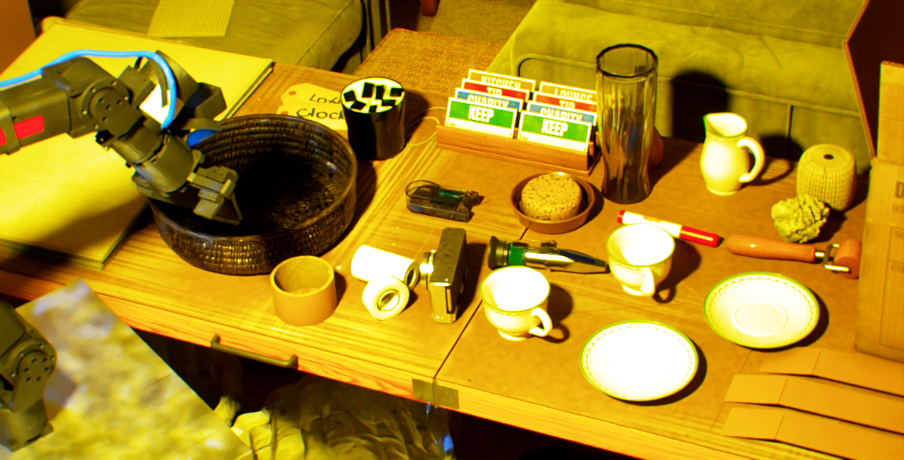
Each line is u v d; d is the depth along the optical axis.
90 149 2.533
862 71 1.953
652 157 2.439
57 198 2.445
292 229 2.275
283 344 2.231
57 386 2.135
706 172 2.386
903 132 1.925
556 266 2.277
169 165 2.008
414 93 2.639
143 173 2.011
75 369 2.157
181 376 2.941
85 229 2.387
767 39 2.587
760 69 2.533
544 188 2.375
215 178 2.025
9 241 2.388
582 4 2.687
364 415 2.773
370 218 2.408
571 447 3.099
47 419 2.075
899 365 2.101
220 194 2.010
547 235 2.357
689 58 2.564
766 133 2.550
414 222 2.395
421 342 2.205
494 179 2.461
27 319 2.236
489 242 2.285
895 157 1.959
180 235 2.299
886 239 2.029
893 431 2.040
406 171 2.487
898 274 2.051
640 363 2.143
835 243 2.276
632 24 2.639
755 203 2.386
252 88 2.654
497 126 2.492
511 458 3.087
